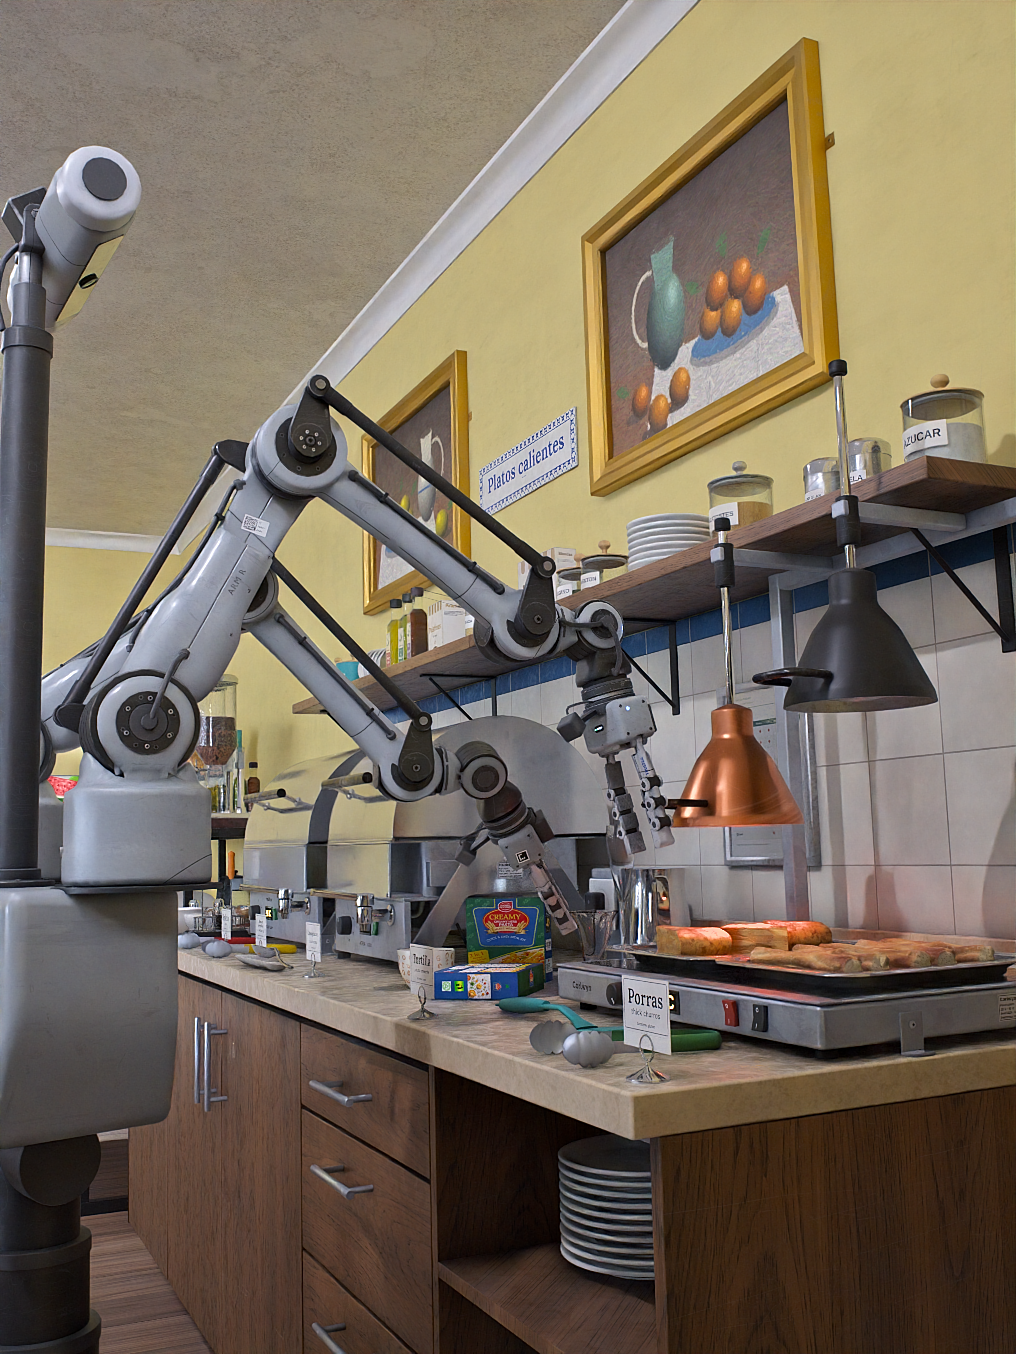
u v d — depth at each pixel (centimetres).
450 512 334.8
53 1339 132.8
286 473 141.1
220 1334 250.6
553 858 233.5
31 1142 125.4
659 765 239.4
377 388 393.4
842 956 132.6
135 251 346.0
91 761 129.5
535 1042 131.3
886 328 188.2
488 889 227.3
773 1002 127.9
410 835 224.2
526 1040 141.2
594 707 154.9
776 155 212.5
